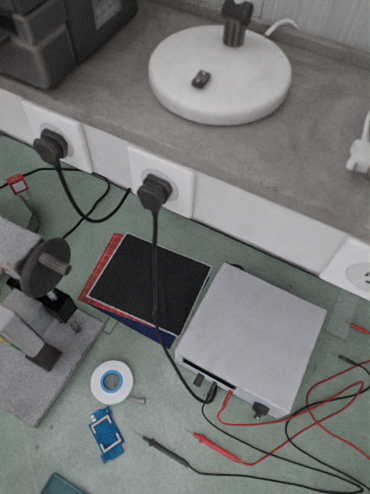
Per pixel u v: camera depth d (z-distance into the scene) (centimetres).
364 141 36.1
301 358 69.2
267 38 47.2
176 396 74.3
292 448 70.1
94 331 77.1
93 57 44.5
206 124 39.0
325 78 43.4
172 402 73.7
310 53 45.8
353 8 44.0
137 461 68.4
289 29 45.9
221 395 74.5
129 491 66.1
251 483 67.1
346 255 37.0
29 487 66.1
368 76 43.7
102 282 86.0
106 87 41.7
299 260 43.1
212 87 38.1
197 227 94.8
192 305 83.8
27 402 70.0
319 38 45.0
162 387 75.1
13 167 103.7
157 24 48.3
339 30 46.5
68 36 39.0
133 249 90.6
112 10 43.2
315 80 43.1
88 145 45.9
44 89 41.3
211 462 68.6
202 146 37.4
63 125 43.5
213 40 41.6
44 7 34.7
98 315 82.4
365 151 35.5
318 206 33.9
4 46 37.5
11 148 107.3
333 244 38.0
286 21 44.9
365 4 43.1
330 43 44.5
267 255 91.1
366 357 79.0
